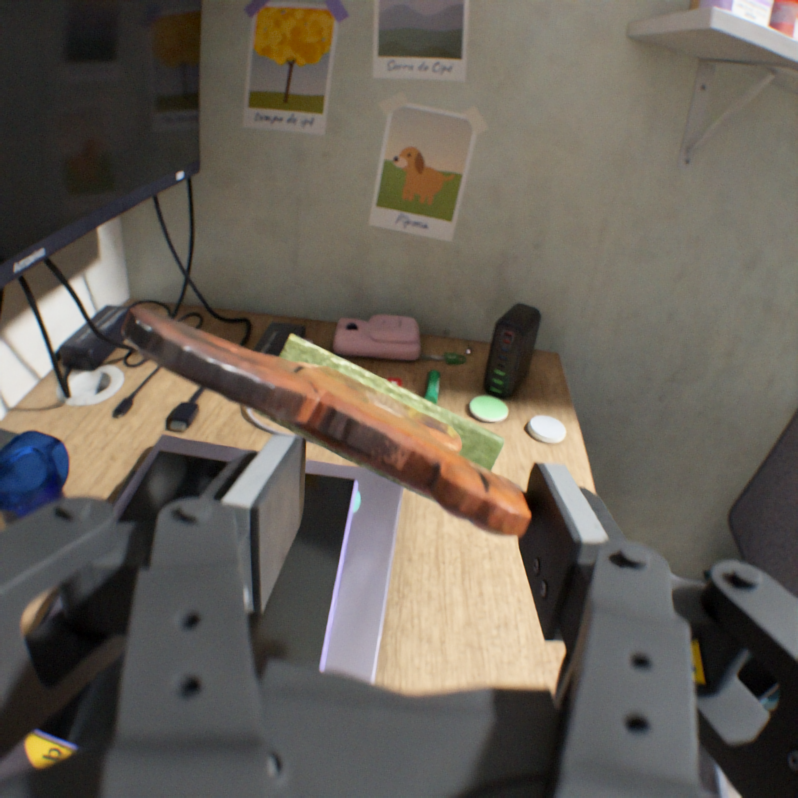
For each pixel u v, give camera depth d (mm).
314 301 680
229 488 96
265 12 486
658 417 723
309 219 621
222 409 511
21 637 52
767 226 553
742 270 589
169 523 72
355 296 671
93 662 66
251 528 84
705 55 422
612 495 813
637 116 512
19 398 487
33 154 260
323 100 540
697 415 715
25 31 215
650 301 630
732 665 66
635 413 724
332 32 497
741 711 63
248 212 621
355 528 380
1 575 52
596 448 764
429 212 602
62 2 236
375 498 407
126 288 689
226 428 488
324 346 628
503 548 402
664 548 875
